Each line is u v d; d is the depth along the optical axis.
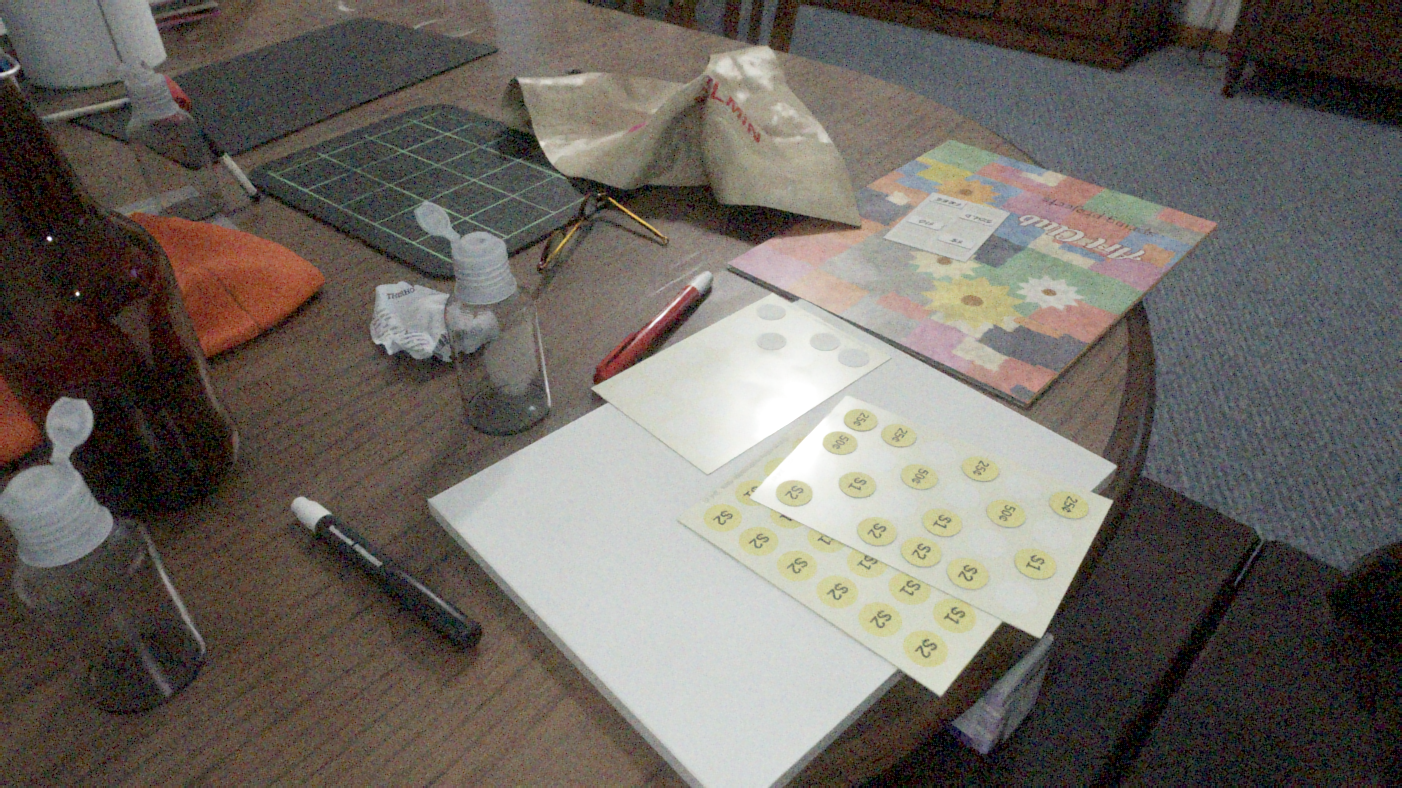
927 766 0.668
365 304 0.652
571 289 0.663
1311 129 2.759
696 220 0.743
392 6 1.238
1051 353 0.587
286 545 0.472
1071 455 0.501
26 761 0.379
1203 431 1.682
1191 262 2.154
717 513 0.469
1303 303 2.011
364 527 0.482
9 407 0.548
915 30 3.545
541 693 0.402
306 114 0.930
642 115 0.898
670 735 0.373
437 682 0.407
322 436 0.540
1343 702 0.702
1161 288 2.067
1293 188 2.451
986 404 0.537
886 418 0.524
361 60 1.058
